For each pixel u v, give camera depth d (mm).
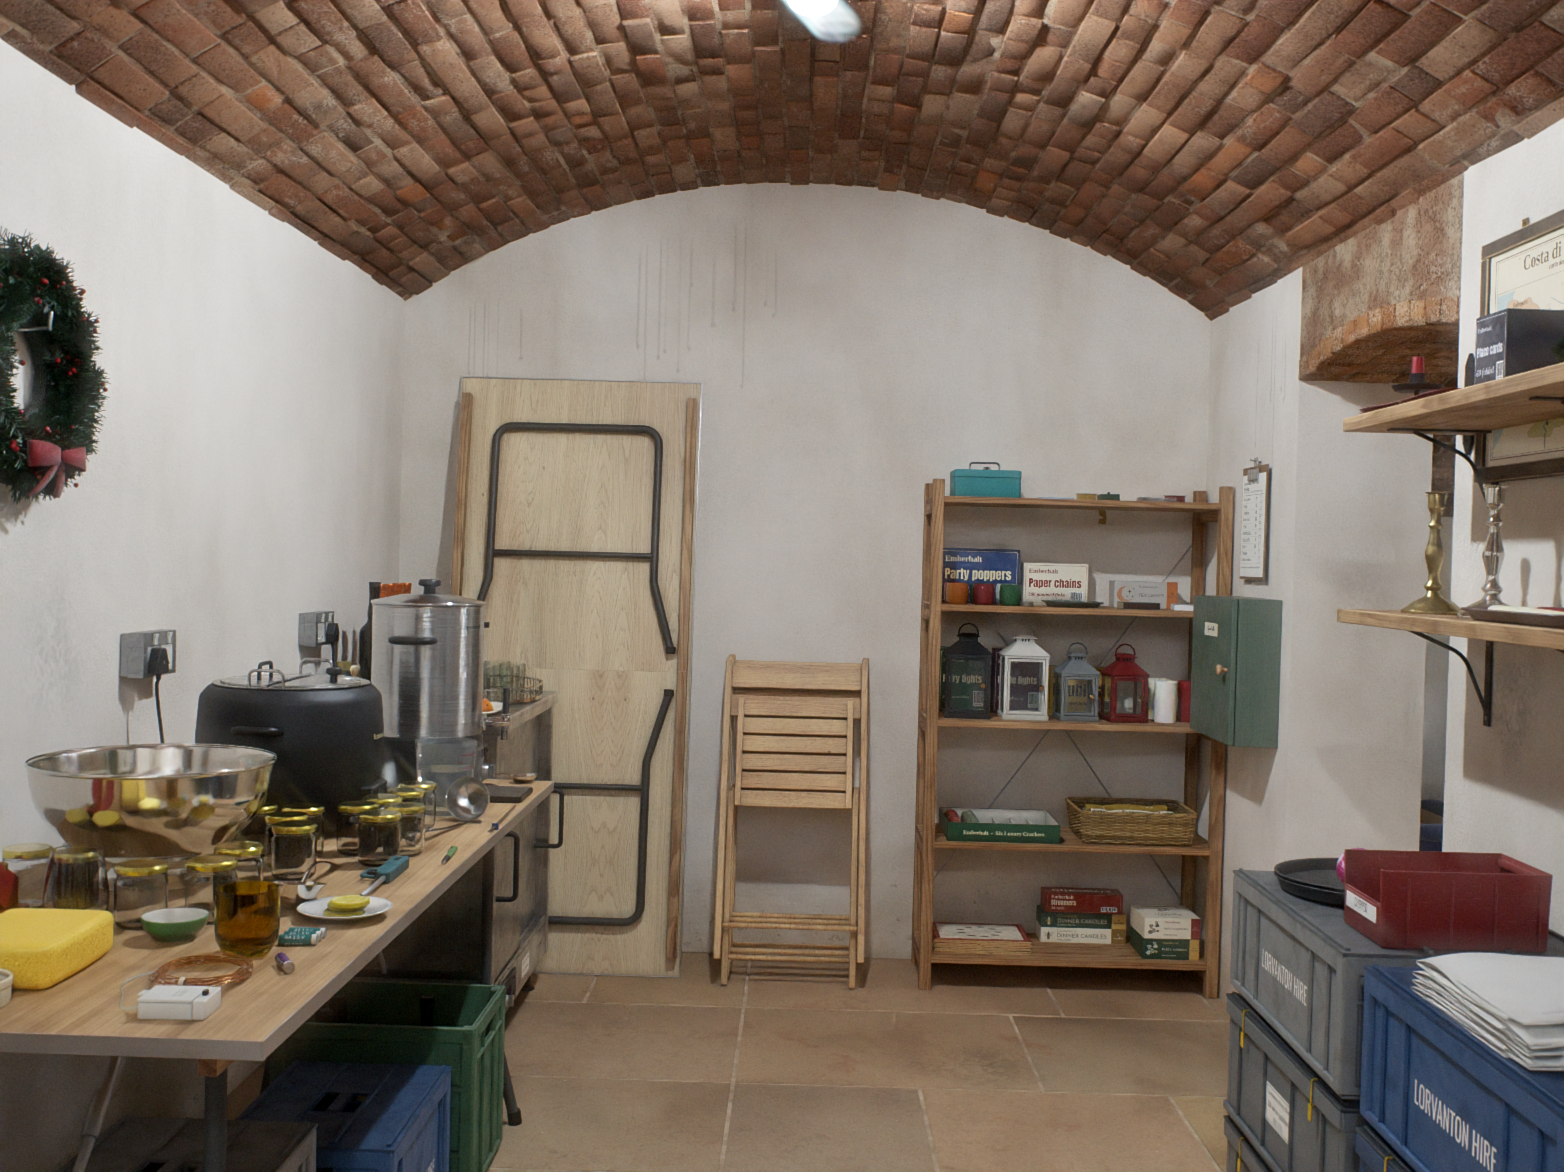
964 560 4646
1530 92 2512
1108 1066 3794
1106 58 3201
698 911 4768
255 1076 3555
